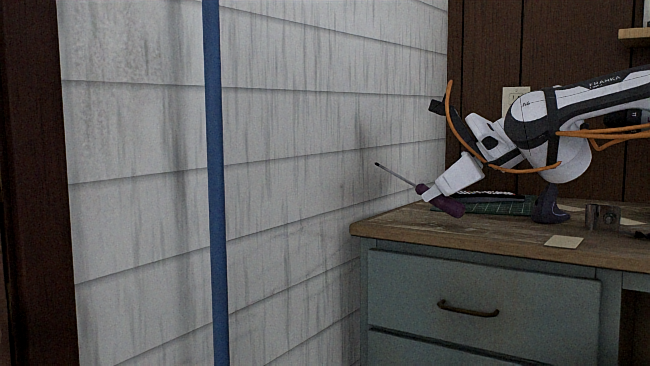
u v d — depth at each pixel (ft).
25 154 1.863
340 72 3.581
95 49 2.111
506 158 3.349
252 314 2.986
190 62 2.512
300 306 3.361
